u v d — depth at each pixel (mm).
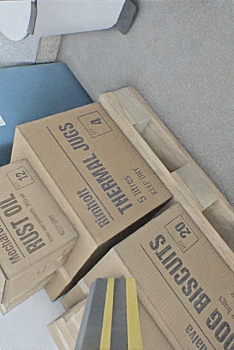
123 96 1007
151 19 907
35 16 727
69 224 771
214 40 791
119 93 1008
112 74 1109
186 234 836
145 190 865
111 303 85
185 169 938
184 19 831
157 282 729
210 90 849
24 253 692
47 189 806
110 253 748
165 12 865
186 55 865
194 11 803
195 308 730
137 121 969
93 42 1123
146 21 922
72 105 1177
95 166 845
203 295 757
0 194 752
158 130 1013
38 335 1124
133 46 993
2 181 773
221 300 769
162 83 960
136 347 65
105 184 825
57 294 1065
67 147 845
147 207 836
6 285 683
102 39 1084
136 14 940
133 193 843
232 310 766
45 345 1116
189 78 884
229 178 904
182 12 828
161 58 930
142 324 690
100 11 880
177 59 891
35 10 717
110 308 82
